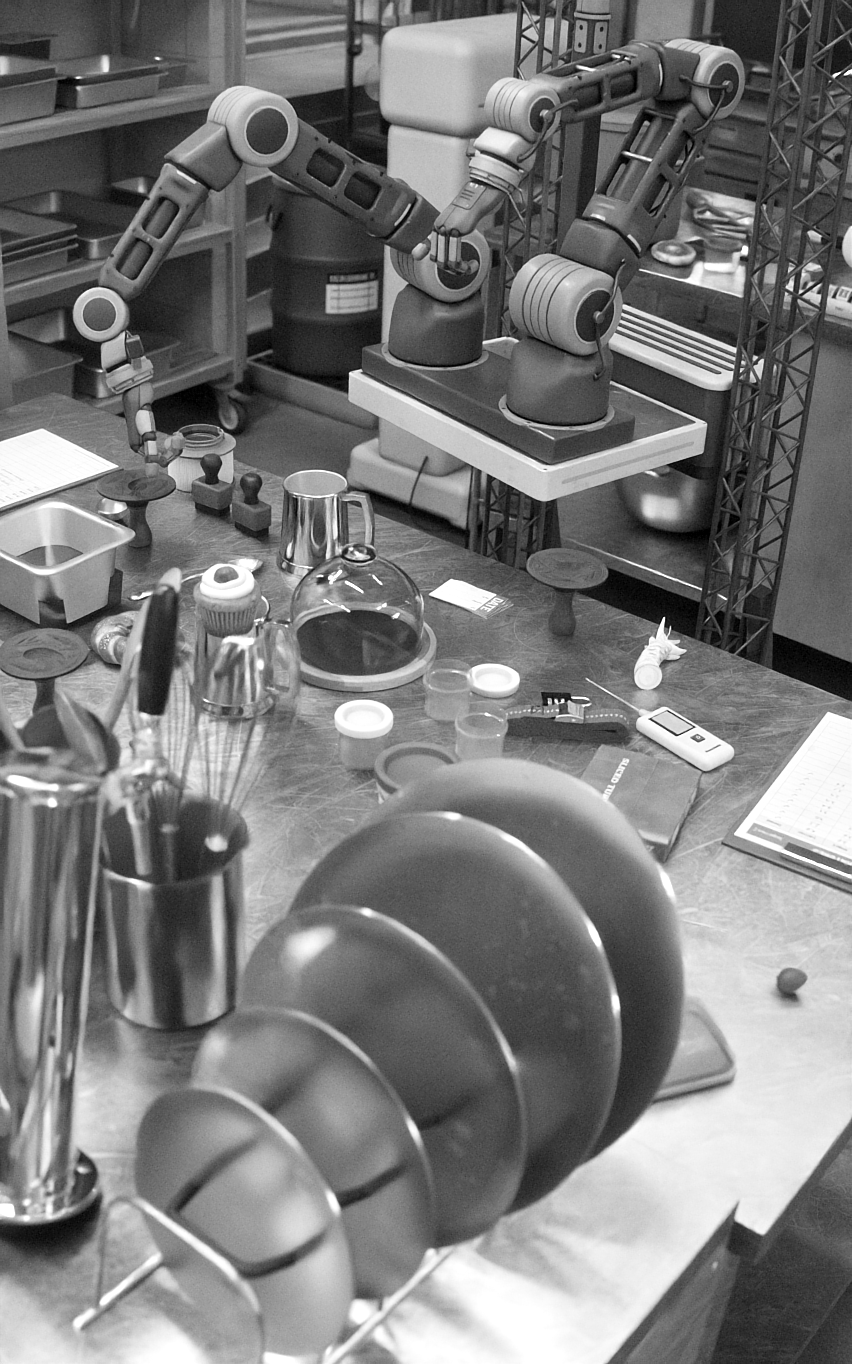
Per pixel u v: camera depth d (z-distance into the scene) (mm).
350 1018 1064
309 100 7129
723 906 1517
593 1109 1030
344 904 1148
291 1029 1001
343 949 1051
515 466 2074
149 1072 1227
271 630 1947
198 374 4469
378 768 1472
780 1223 1203
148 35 4397
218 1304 1017
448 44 3507
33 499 2244
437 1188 1046
